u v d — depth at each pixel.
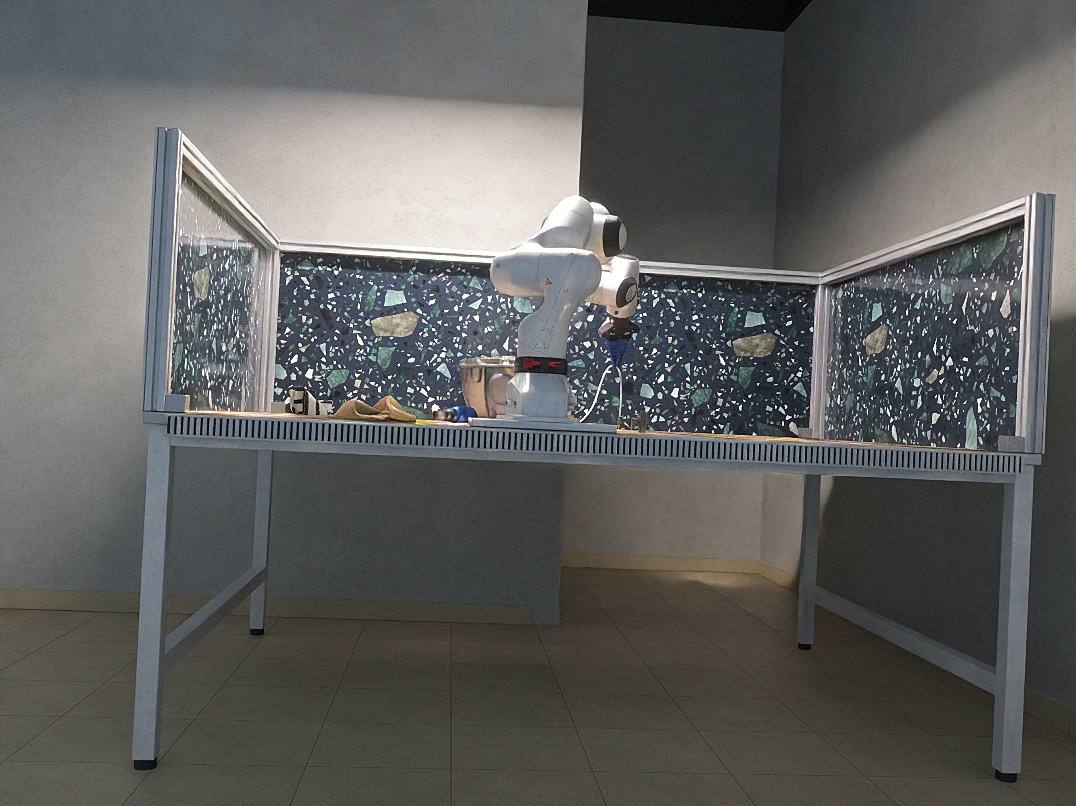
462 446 2.045
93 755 2.089
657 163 5.155
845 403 3.282
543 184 3.644
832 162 4.446
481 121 3.625
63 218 3.494
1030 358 2.196
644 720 2.525
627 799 1.990
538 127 3.643
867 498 3.899
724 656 3.273
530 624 3.630
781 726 2.531
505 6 3.635
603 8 5.134
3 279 3.475
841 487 4.162
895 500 3.655
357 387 3.337
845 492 4.117
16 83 3.482
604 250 2.492
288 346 3.316
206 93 3.539
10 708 2.373
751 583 4.845
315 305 3.325
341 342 3.333
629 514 5.131
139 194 3.517
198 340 2.432
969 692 2.963
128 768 2.026
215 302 2.590
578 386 3.409
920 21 3.646
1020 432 2.219
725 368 3.460
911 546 3.512
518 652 3.189
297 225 3.565
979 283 2.491
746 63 5.199
